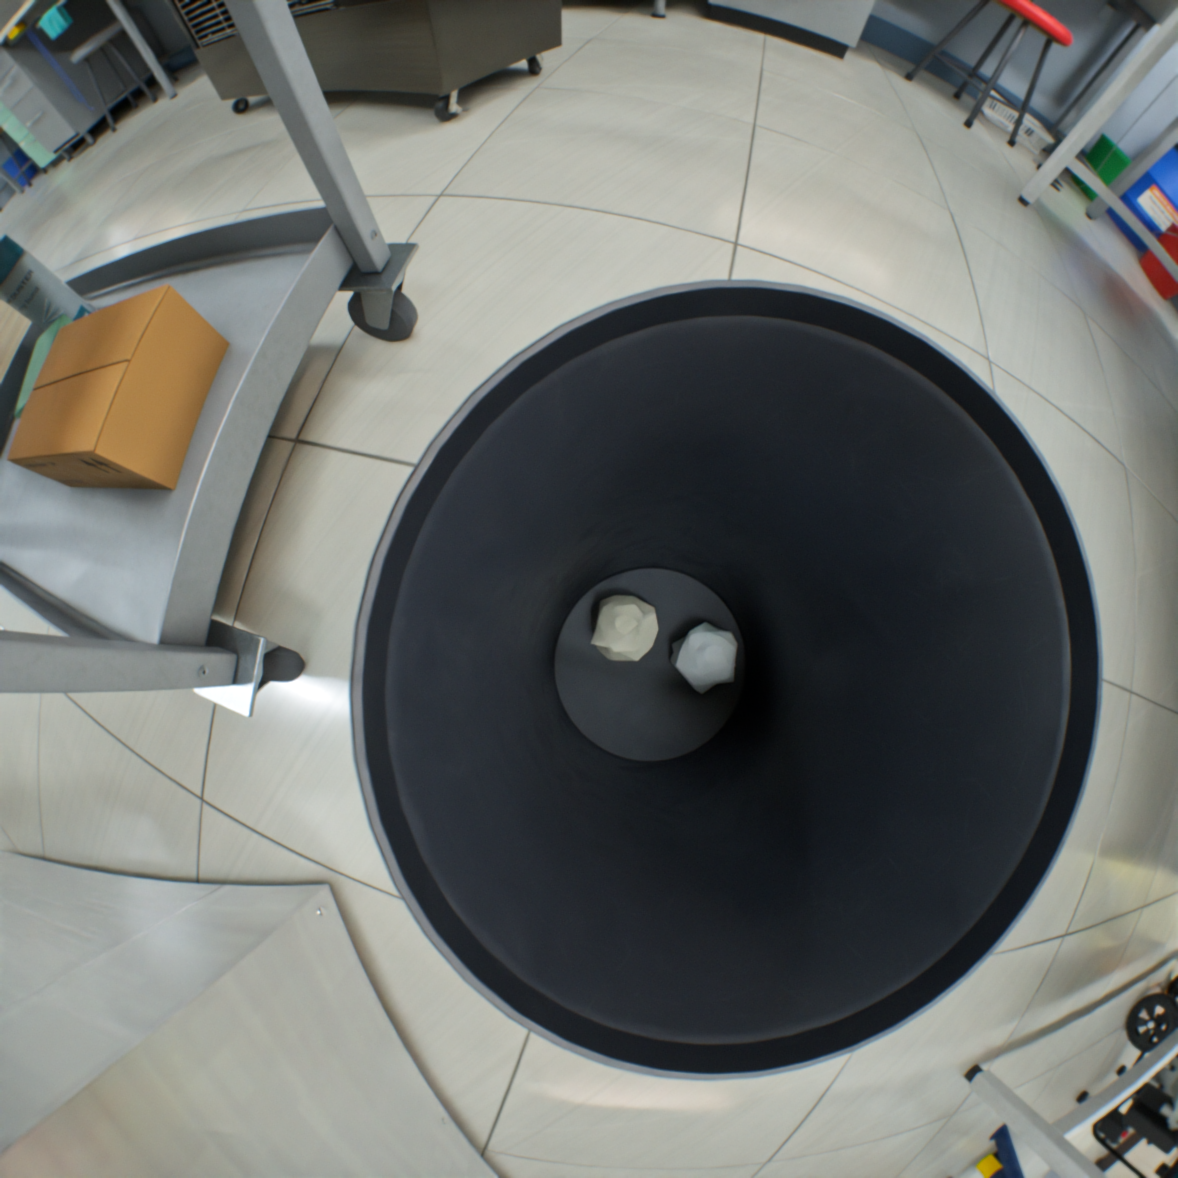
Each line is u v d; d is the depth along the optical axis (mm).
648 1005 99
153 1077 73
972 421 114
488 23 339
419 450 409
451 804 117
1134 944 315
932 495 148
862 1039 76
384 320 379
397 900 350
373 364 422
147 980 136
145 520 269
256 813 356
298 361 288
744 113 518
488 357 424
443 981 338
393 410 414
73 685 133
